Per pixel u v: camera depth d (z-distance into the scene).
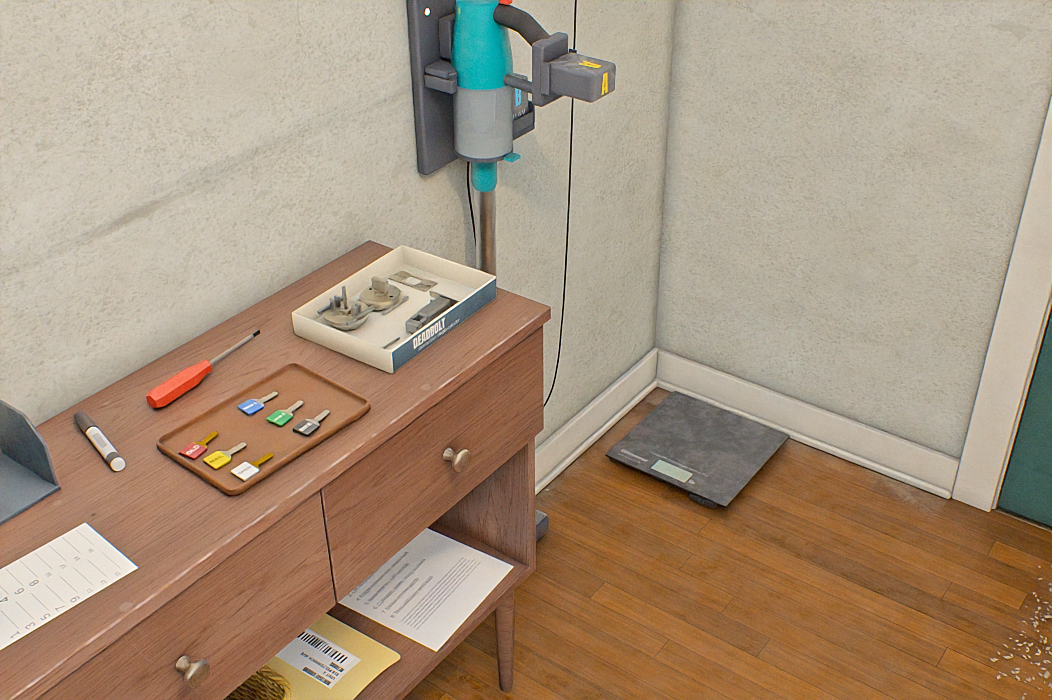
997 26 2.034
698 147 2.515
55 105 1.323
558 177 2.241
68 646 1.131
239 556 1.289
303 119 1.643
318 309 1.620
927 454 2.502
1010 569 2.334
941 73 2.129
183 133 1.481
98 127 1.377
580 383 2.595
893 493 2.530
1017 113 2.080
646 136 2.473
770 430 2.677
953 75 2.117
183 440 1.397
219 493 1.319
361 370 1.522
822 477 2.577
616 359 2.703
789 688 2.089
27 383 1.413
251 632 1.350
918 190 2.258
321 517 1.387
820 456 2.639
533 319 1.625
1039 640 2.178
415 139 1.856
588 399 2.653
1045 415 2.316
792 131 2.363
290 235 1.697
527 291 2.284
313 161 1.686
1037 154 2.075
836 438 2.629
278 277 1.705
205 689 1.316
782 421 2.700
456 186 1.985
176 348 1.571
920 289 2.352
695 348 2.778
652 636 2.194
